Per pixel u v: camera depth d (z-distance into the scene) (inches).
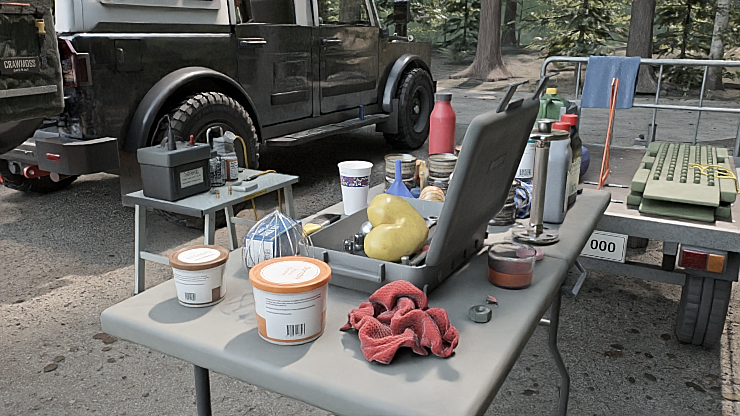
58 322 97.89
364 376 30.03
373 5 210.54
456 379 29.85
